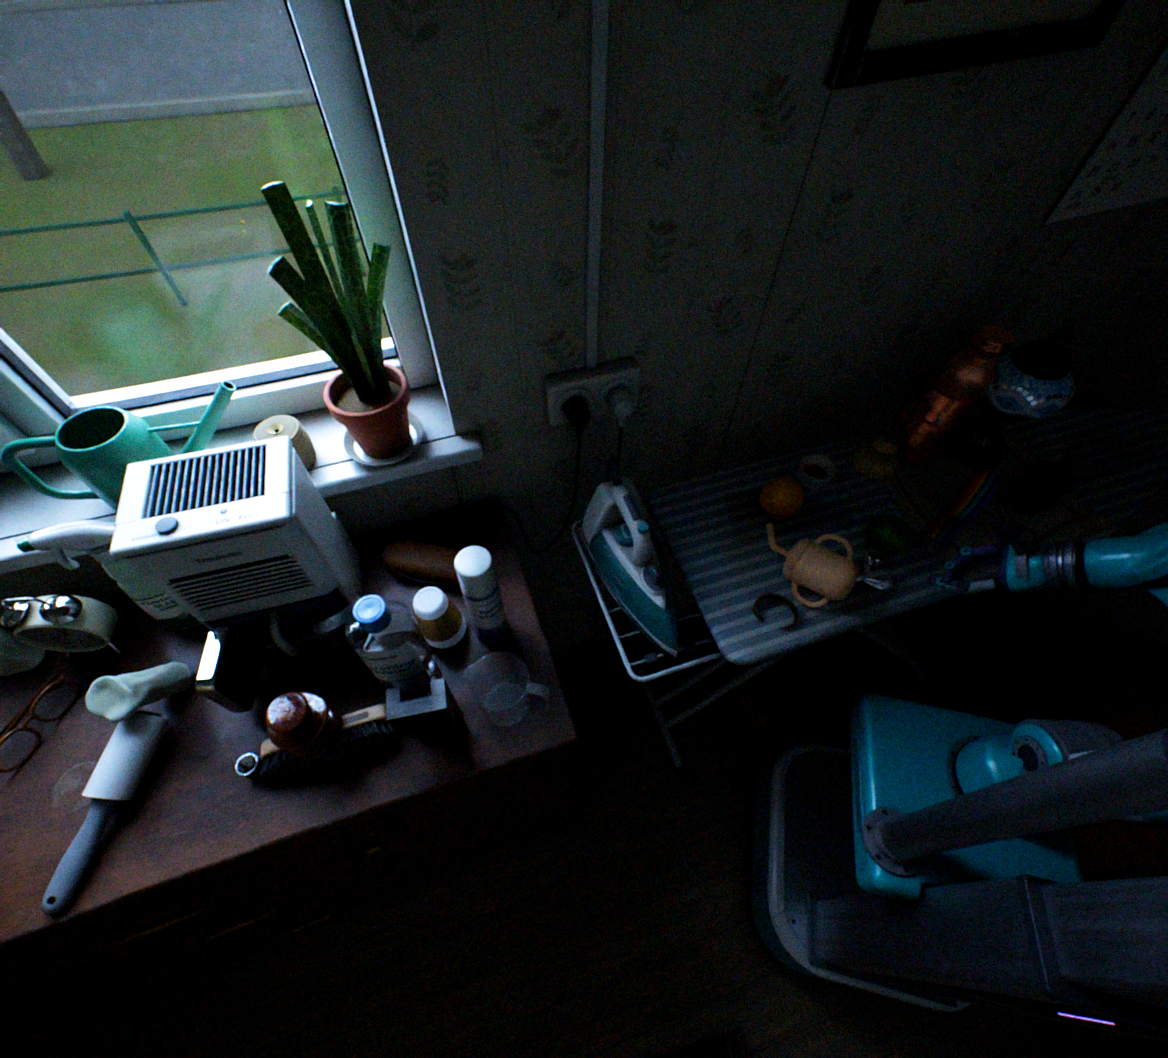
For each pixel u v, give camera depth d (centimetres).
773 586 93.8
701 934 138.9
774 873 125.0
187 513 64.9
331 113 63.1
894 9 61.5
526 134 59.9
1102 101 80.4
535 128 59.8
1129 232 103.9
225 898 92.8
